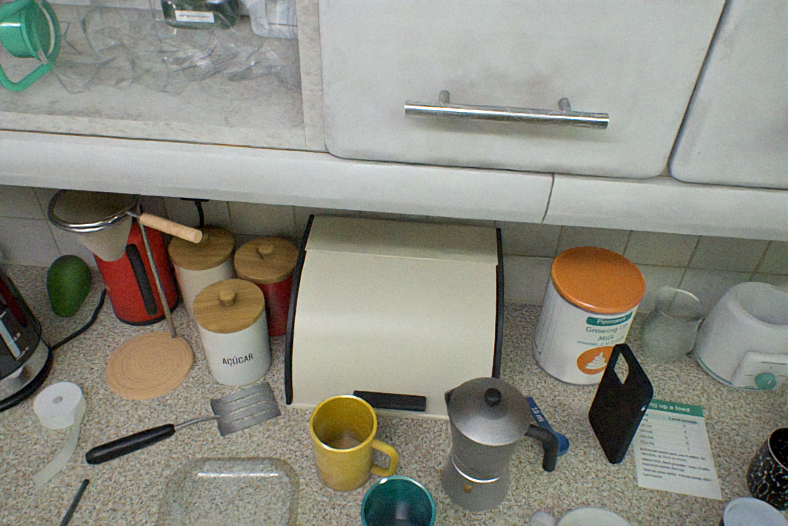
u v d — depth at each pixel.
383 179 0.581
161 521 0.775
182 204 1.000
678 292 1.039
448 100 0.505
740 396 0.944
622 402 0.800
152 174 0.598
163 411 0.893
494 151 0.548
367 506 0.717
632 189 0.567
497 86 0.509
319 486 0.815
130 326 1.010
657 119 0.517
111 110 0.592
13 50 0.608
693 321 1.056
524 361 0.981
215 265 0.946
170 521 0.775
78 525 0.768
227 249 0.962
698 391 0.948
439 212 0.608
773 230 0.585
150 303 0.930
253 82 0.644
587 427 0.895
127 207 0.743
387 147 0.554
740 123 0.514
